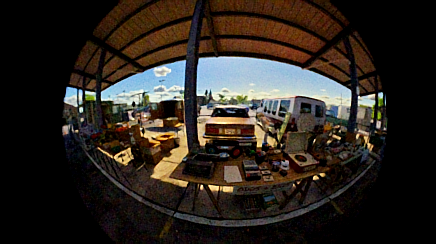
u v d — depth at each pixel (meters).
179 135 4.064
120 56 2.289
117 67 3.105
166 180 1.432
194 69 1.608
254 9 1.511
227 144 3.303
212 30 2.355
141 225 0.475
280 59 3.806
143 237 0.338
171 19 1.722
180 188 1.315
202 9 1.207
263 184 0.677
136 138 1.387
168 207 0.904
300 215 0.684
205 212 0.939
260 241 0.503
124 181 1.034
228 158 1.091
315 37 1.727
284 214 0.791
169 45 2.972
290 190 1.191
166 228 0.583
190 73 1.392
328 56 2.283
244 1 1.273
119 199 0.644
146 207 0.767
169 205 0.938
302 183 0.771
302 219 0.612
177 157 2.295
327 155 0.871
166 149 2.597
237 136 2.885
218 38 2.875
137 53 2.837
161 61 4.122
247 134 2.901
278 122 3.414
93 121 2.542
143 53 3.019
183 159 0.975
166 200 1.010
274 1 1.042
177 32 2.414
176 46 3.241
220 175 0.814
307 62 3.355
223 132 2.919
